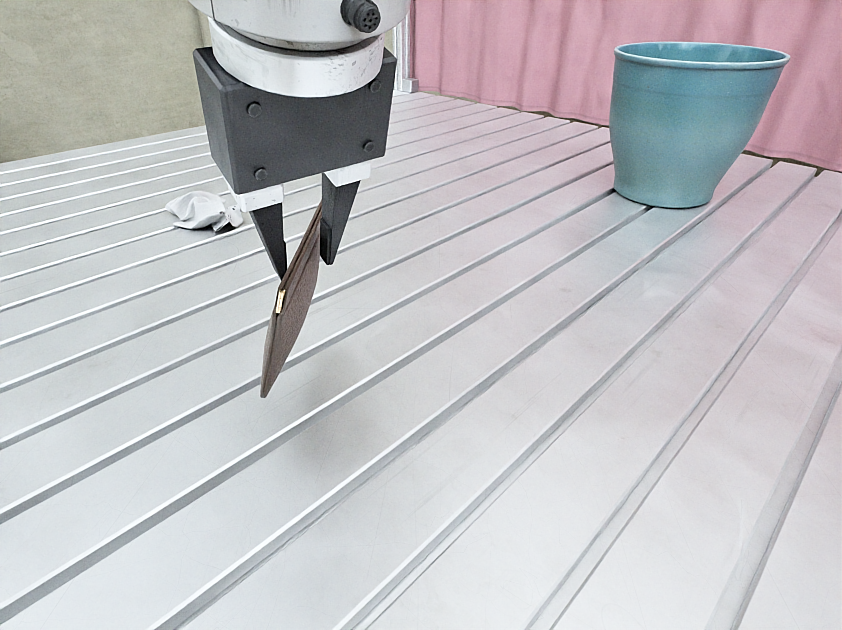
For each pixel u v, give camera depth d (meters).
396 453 0.326
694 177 0.608
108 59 2.260
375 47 0.208
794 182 0.725
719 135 0.568
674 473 0.304
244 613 0.237
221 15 0.176
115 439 0.323
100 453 0.314
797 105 0.779
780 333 0.422
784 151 0.817
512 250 0.544
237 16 0.174
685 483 0.298
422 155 0.821
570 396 0.358
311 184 0.708
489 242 0.560
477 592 0.245
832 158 0.767
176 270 0.505
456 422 0.337
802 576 0.253
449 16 1.127
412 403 0.352
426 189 0.698
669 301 0.462
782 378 0.375
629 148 0.621
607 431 0.331
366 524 0.275
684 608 0.240
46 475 0.300
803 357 0.396
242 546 0.264
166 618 0.236
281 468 0.305
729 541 0.268
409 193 0.681
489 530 0.272
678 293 0.474
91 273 0.499
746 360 0.393
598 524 0.276
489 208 0.640
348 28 0.180
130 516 0.278
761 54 0.614
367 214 0.622
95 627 0.231
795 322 0.435
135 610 0.237
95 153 0.821
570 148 0.858
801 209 0.643
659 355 0.397
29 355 0.393
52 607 0.238
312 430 0.331
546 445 0.337
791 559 0.260
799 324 0.433
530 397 0.357
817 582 0.250
